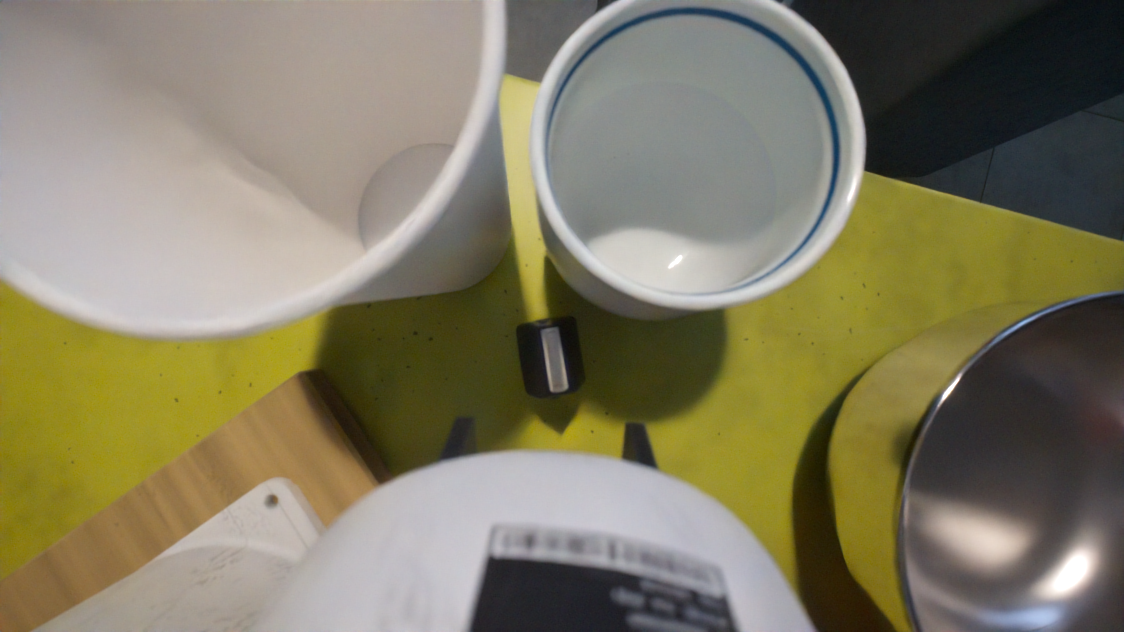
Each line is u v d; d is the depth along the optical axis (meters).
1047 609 0.149
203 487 0.155
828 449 0.151
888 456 0.114
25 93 0.069
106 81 0.080
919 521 0.159
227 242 0.097
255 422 0.156
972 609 0.152
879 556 0.113
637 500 0.050
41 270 0.058
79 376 0.171
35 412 0.170
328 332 0.171
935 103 0.595
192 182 0.095
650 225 0.161
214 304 0.070
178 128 0.093
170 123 0.091
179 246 0.084
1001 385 0.161
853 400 0.146
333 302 0.056
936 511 0.159
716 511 0.055
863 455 0.124
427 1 0.091
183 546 0.149
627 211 0.161
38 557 0.154
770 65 0.098
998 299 0.169
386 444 0.168
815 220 0.091
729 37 0.097
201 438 0.169
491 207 0.099
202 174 0.098
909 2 0.556
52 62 0.072
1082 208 0.919
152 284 0.069
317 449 0.155
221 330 0.055
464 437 0.082
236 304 0.074
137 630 0.107
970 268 0.169
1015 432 0.160
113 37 0.079
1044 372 0.155
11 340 0.172
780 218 0.115
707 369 0.168
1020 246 0.169
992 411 0.161
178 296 0.069
